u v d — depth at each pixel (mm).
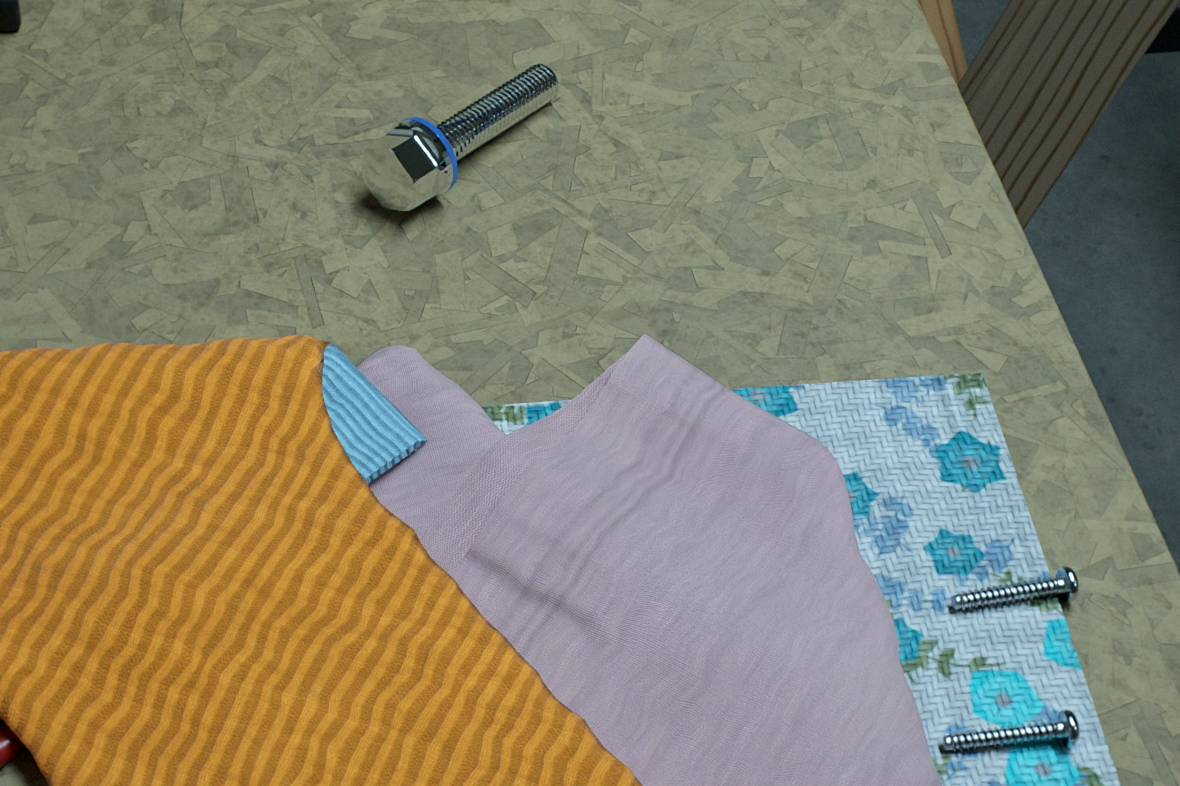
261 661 474
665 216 578
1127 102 1861
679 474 521
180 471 502
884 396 546
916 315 564
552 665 483
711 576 493
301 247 561
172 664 472
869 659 478
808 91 610
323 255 560
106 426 505
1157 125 1848
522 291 558
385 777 460
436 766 462
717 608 485
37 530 488
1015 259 579
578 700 478
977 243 581
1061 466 539
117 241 557
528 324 552
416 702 471
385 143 560
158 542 487
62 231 558
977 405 546
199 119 585
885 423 541
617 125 596
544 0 623
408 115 592
